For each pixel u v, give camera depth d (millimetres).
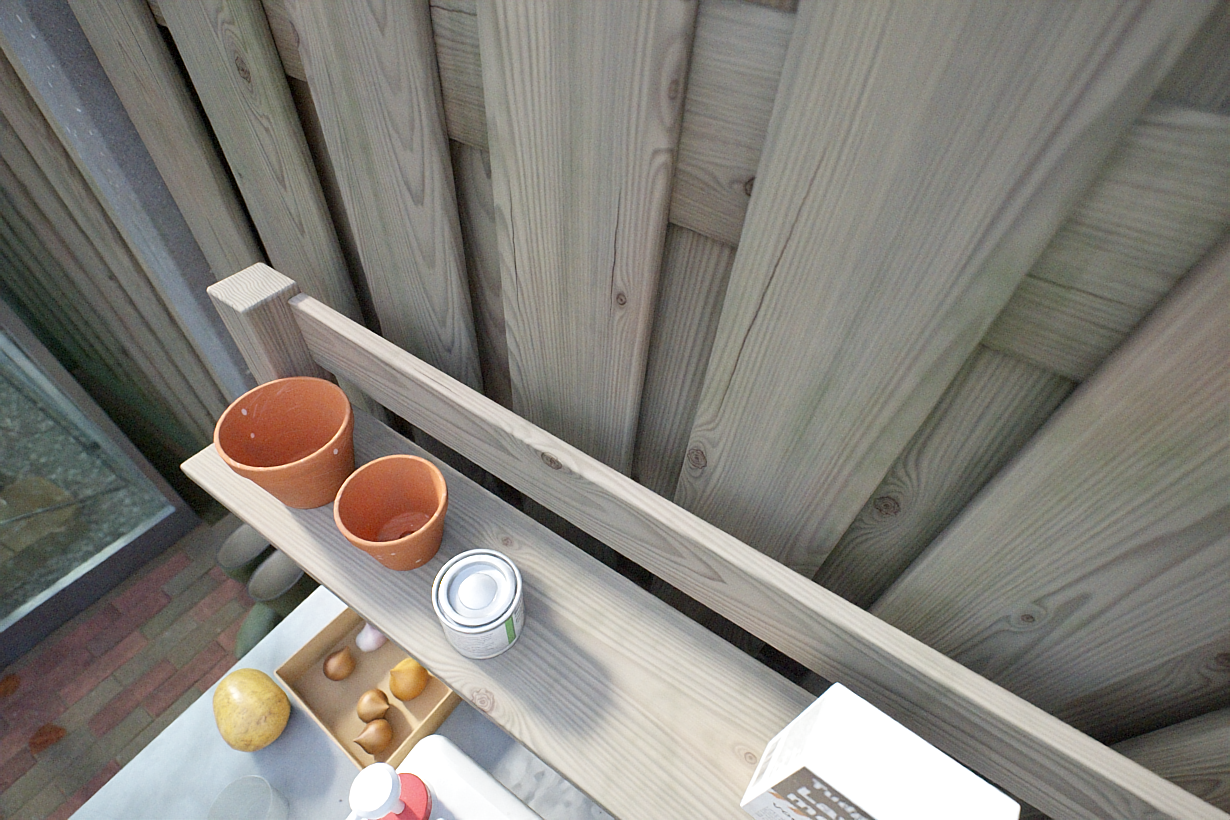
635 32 279
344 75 410
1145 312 248
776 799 352
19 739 1414
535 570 518
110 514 1844
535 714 437
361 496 496
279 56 463
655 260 362
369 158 451
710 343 417
